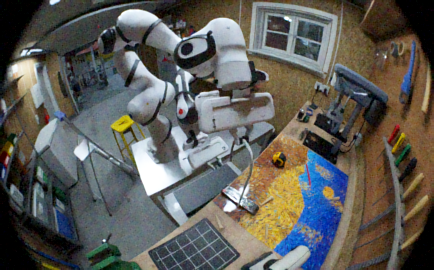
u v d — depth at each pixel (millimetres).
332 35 884
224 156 778
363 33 571
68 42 1313
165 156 702
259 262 334
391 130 297
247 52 1813
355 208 406
